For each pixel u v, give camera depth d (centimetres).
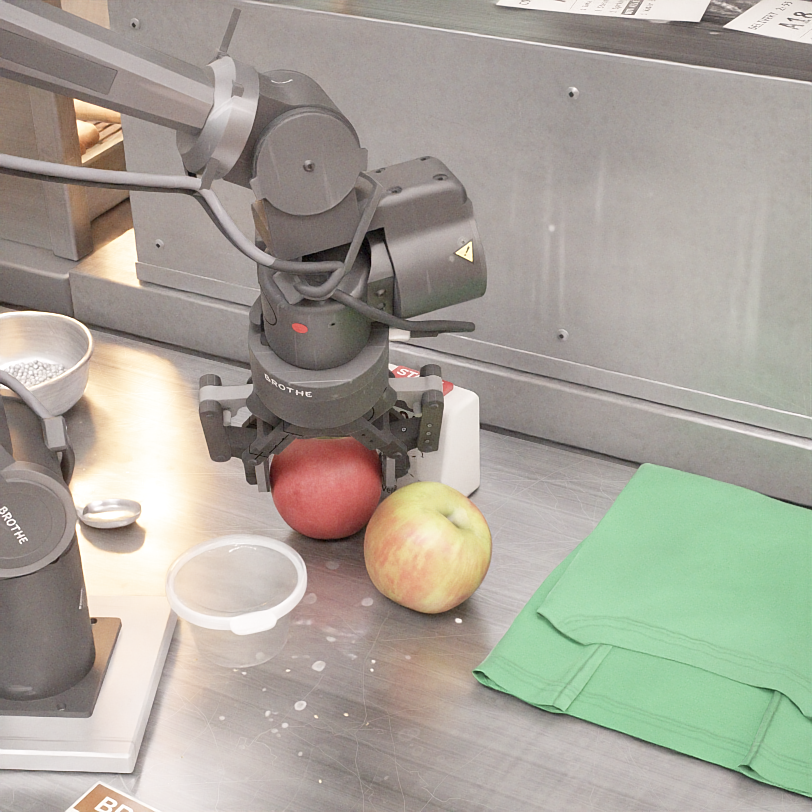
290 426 87.6
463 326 82.8
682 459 103.3
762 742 80.6
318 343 79.0
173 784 80.1
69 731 81.5
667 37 95.3
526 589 93.2
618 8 100.1
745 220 94.1
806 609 89.5
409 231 77.5
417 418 92.7
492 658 86.7
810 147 90.0
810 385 97.4
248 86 71.4
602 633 88.4
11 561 77.0
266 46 104.1
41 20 67.0
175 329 119.1
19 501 75.5
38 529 76.7
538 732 82.9
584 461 104.9
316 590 93.5
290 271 74.5
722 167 93.2
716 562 93.6
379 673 87.1
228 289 115.8
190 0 105.2
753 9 99.2
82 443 107.7
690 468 103.4
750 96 90.3
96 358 117.7
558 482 102.7
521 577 94.2
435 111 100.4
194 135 71.9
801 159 90.6
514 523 98.9
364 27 100.0
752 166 92.3
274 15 102.7
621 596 90.9
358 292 77.4
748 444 100.4
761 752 80.0
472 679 86.5
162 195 114.5
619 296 100.7
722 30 96.2
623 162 96.0
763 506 97.8
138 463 105.5
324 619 91.2
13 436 77.7
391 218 76.8
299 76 76.0
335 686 86.2
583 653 87.3
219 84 71.2
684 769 80.4
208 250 115.0
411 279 77.8
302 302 76.9
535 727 83.2
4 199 128.7
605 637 88.2
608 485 102.4
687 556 94.0
